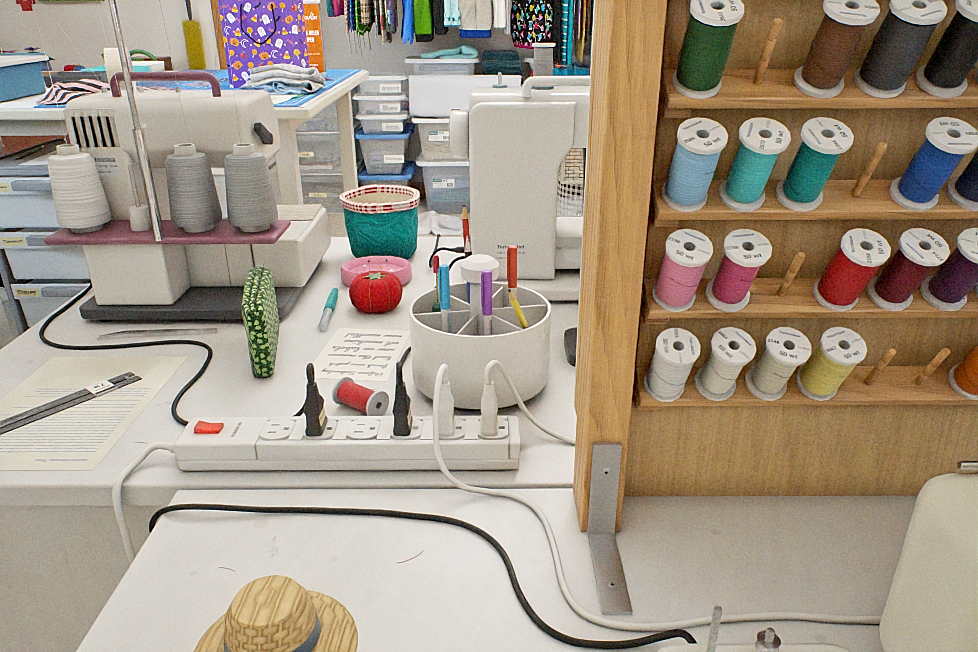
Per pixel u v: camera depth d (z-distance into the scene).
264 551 0.587
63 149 0.919
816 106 0.474
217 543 0.595
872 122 0.514
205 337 0.955
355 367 0.876
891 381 0.572
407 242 1.206
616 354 0.536
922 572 0.423
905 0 0.434
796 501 0.642
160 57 3.455
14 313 1.889
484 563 0.573
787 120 0.513
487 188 1.008
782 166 0.527
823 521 0.618
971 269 0.498
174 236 0.942
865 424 0.618
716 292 0.529
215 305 0.992
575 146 0.996
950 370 0.573
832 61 0.450
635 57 0.451
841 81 0.473
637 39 0.447
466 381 0.751
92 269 0.969
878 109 0.510
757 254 0.490
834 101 0.471
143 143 0.887
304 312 1.029
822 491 0.647
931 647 0.415
